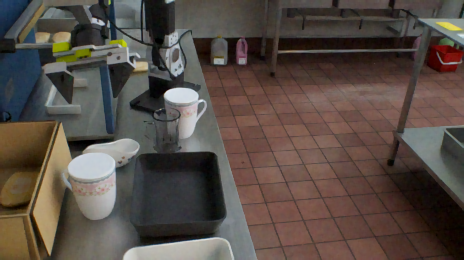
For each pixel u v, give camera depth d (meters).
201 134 1.154
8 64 1.044
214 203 0.908
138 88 1.367
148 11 1.166
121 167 1.007
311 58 4.196
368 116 3.238
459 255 2.074
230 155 2.682
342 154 2.770
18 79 1.116
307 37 4.055
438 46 4.175
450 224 2.261
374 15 4.292
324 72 3.915
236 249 0.811
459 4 4.415
